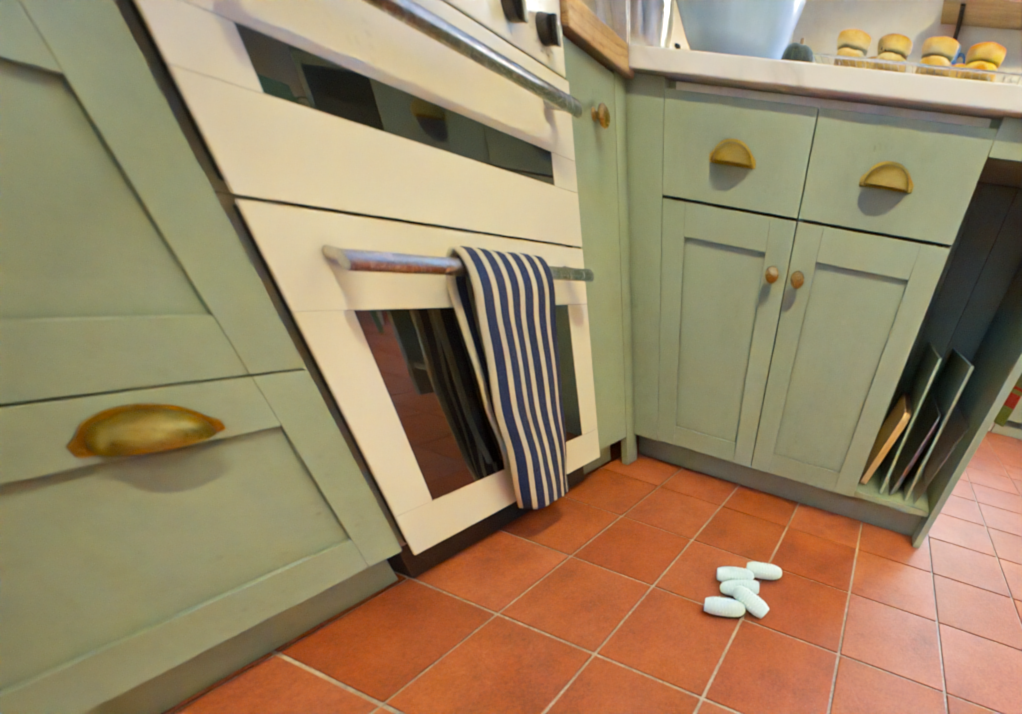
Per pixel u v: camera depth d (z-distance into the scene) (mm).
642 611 826
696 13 767
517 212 688
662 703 666
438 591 781
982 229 1115
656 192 916
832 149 780
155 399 408
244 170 406
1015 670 864
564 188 759
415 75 504
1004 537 1374
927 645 882
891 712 726
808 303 949
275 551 546
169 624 470
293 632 649
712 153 842
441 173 565
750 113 789
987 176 1010
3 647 378
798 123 775
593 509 1102
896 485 1181
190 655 496
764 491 1357
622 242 971
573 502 1114
